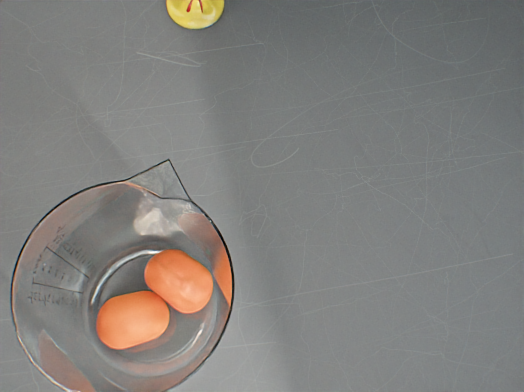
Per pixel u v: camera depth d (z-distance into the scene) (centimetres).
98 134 56.1
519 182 56.0
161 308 48.1
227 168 55.6
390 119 57.3
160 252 49.6
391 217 54.9
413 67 58.7
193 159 55.8
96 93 57.1
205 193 55.0
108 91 57.2
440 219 55.0
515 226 55.0
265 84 57.8
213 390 50.8
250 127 56.7
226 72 58.0
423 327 52.5
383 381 51.3
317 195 55.2
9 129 56.0
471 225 54.9
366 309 52.8
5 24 58.7
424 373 51.6
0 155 55.4
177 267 47.6
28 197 54.5
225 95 57.4
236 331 52.0
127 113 56.7
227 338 51.9
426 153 56.5
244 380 51.1
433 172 56.1
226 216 54.5
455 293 53.3
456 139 56.9
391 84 58.2
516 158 56.6
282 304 52.7
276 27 59.3
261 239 54.1
